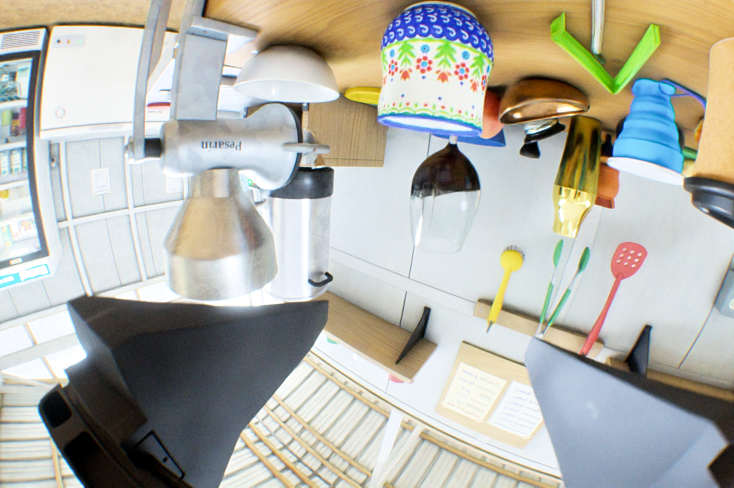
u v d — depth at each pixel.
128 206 1.902
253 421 2.554
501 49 0.200
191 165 0.207
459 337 0.771
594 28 0.103
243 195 0.266
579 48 0.139
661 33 0.071
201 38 0.174
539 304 0.606
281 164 0.273
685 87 0.102
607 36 0.110
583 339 0.516
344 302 1.018
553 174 0.534
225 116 0.802
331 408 2.803
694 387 0.278
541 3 0.109
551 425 0.056
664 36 0.071
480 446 0.779
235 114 0.832
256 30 0.202
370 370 1.053
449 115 0.159
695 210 0.312
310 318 0.084
